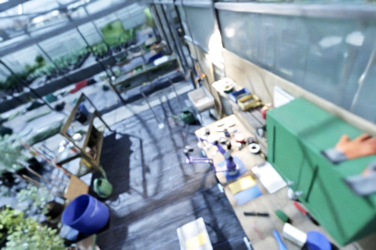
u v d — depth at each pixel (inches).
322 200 35.84
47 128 248.63
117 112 221.85
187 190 110.96
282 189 62.68
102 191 122.15
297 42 130.84
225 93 74.53
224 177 73.22
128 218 109.36
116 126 196.85
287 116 38.62
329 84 122.26
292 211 56.88
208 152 85.76
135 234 100.64
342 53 103.74
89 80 343.44
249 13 223.75
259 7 44.43
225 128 89.60
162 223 100.42
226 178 72.54
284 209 57.97
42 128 254.05
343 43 100.95
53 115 285.25
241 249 80.49
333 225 36.03
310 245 47.36
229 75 81.36
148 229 100.40
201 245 76.47
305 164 35.48
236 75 73.58
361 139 29.43
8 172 189.31
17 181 177.38
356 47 89.91
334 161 28.05
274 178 66.25
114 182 135.32
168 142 150.04
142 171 134.67
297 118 37.35
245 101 64.57
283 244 51.62
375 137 29.50
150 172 131.52
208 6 73.83
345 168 27.33
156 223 101.50
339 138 31.20
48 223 96.44
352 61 94.69
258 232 55.26
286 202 59.28
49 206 105.55
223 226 89.58
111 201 122.85
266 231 55.11
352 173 26.54
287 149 40.48
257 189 65.32
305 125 35.42
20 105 396.40
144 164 139.56
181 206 104.41
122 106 229.99
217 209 96.69
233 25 229.92
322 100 36.89
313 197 38.63
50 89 395.63
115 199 123.02
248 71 61.89
